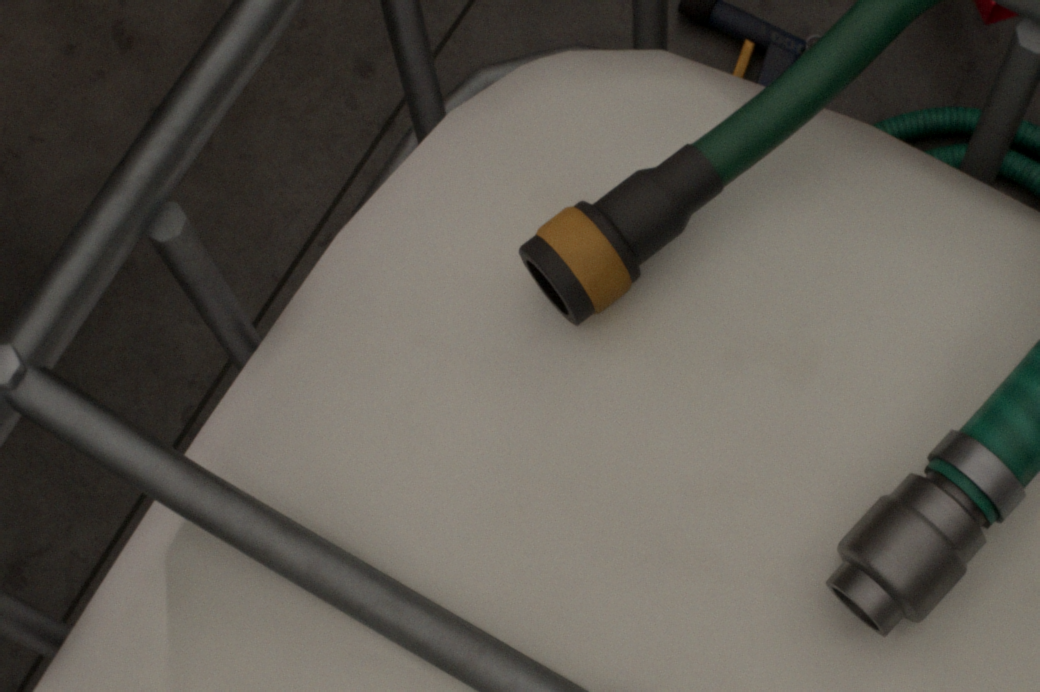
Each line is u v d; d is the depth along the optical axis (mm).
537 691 575
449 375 622
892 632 590
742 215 637
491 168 650
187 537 621
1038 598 595
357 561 592
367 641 596
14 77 1883
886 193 646
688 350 618
